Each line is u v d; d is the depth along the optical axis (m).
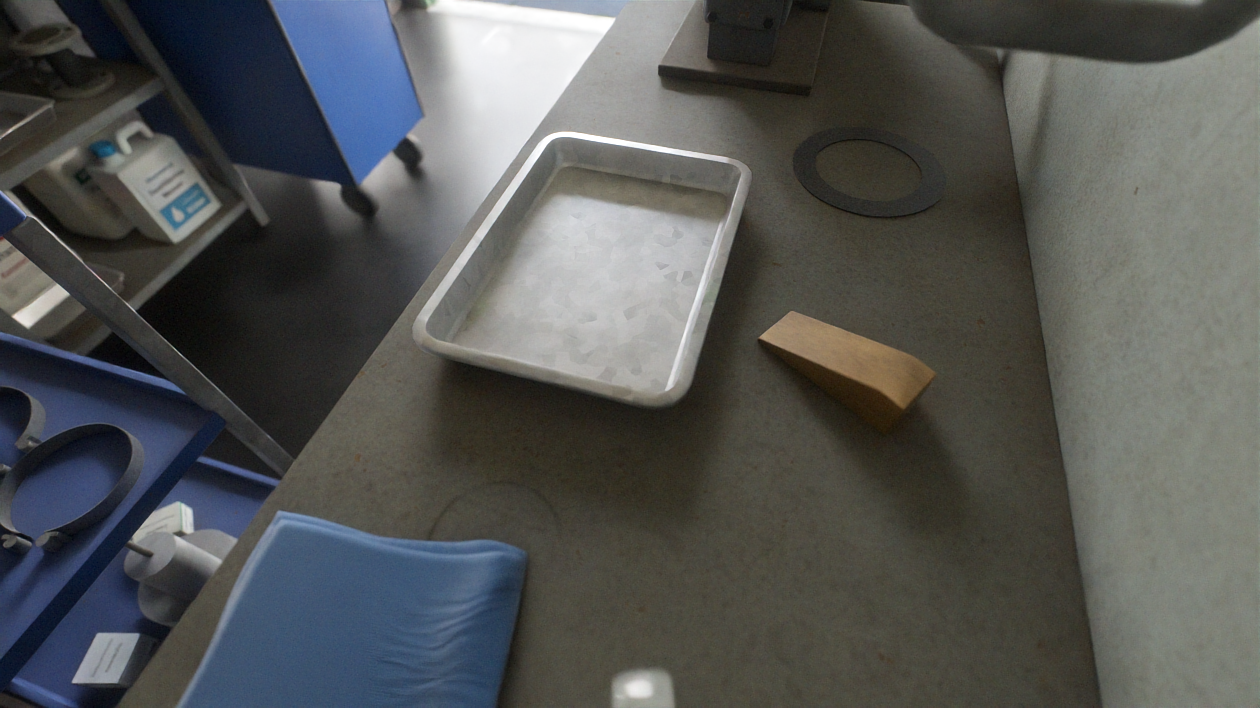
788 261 0.520
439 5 2.874
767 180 0.592
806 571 0.354
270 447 0.917
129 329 0.668
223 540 1.012
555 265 0.518
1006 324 0.472
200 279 1.727
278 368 1.522
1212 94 0.336
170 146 1.575
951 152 0.618
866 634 0.333
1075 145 0.485
